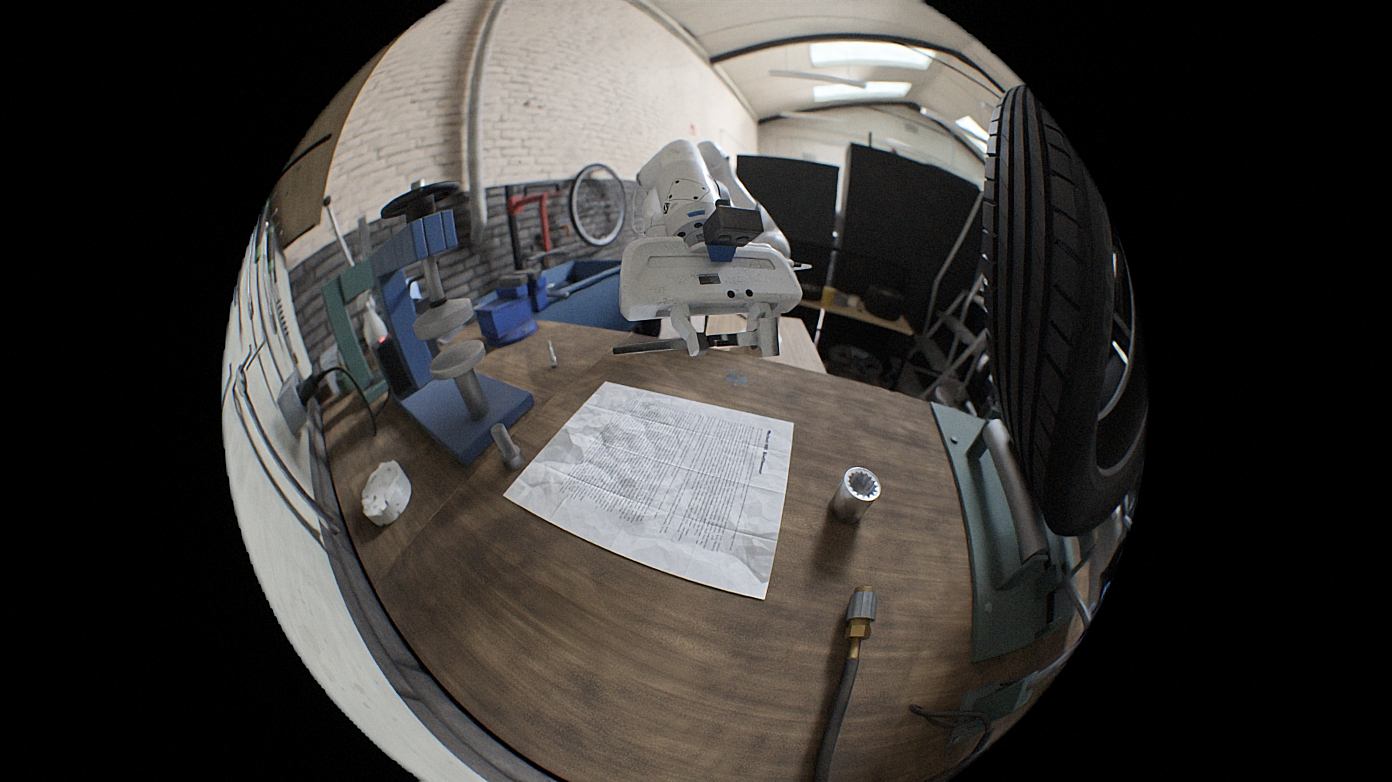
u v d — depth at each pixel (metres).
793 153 5.871
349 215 0.439
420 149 0.604
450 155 0.780
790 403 0.468
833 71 2.599
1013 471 0.209
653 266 0.269
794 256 2.007
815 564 0.255
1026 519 0.155
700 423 0.428
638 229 2.610
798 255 1.990
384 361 0.380
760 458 0.374
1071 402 0.076
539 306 0.727
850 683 0.137
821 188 1.617
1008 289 0.143
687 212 0.277
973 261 1.330
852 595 0.206
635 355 0.589
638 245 0.259
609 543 0.278
